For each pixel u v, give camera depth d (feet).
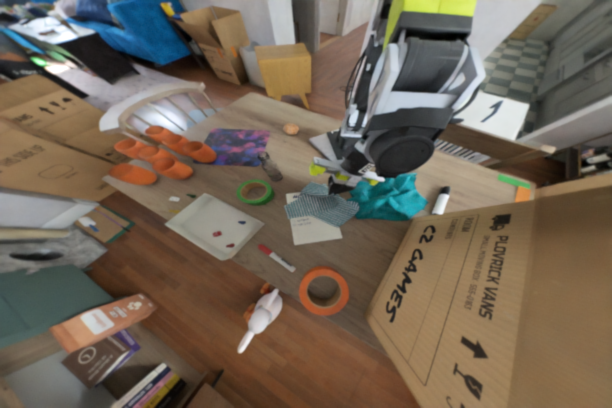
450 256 0.749
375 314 0.917
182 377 2.336
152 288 3.081
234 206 1.373
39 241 3.419
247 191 1.427
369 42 0.767
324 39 8.724
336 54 7.865
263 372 2.536
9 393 1.556
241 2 4.739
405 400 2.397
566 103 4.655
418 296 0.749
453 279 0.659
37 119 3.305
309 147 1.707
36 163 2.858
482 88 6.456
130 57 7.645
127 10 4.839
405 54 0.396
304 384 2.473
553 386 0.316
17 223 3.032
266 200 1.325
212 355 2.628
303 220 1.310
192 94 6.191
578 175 3.592
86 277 2.863
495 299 0.496
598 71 4.440
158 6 5.236
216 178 1.512
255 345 2.689
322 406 2.366
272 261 1.164
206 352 2.646
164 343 2.692
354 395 2.420
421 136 0.405
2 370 1.905
